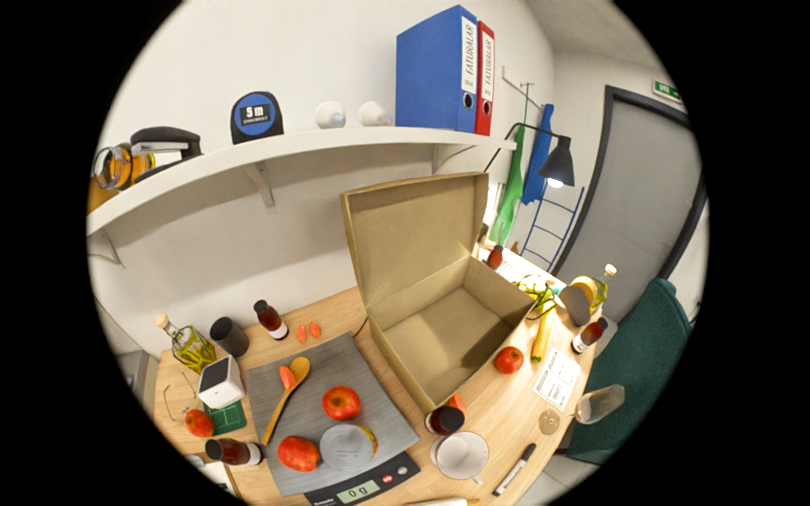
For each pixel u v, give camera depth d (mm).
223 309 344
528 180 1116
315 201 410
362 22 255
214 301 321
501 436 190
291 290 464
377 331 339
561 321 416
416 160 531
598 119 795
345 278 567
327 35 240
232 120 140
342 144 189
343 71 304
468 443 184
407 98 357
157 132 73
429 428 211
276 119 179
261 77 219
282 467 105
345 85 324
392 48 327
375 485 117
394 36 310
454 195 420
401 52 313
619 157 783
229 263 326
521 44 554
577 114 943
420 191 361
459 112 273
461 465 145
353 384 290
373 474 135
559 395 224
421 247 407
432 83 288
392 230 351
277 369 287
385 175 493
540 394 247
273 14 153
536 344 346
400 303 428
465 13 174
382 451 173
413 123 370
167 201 186
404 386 312
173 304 234
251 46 171
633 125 560
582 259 1312
